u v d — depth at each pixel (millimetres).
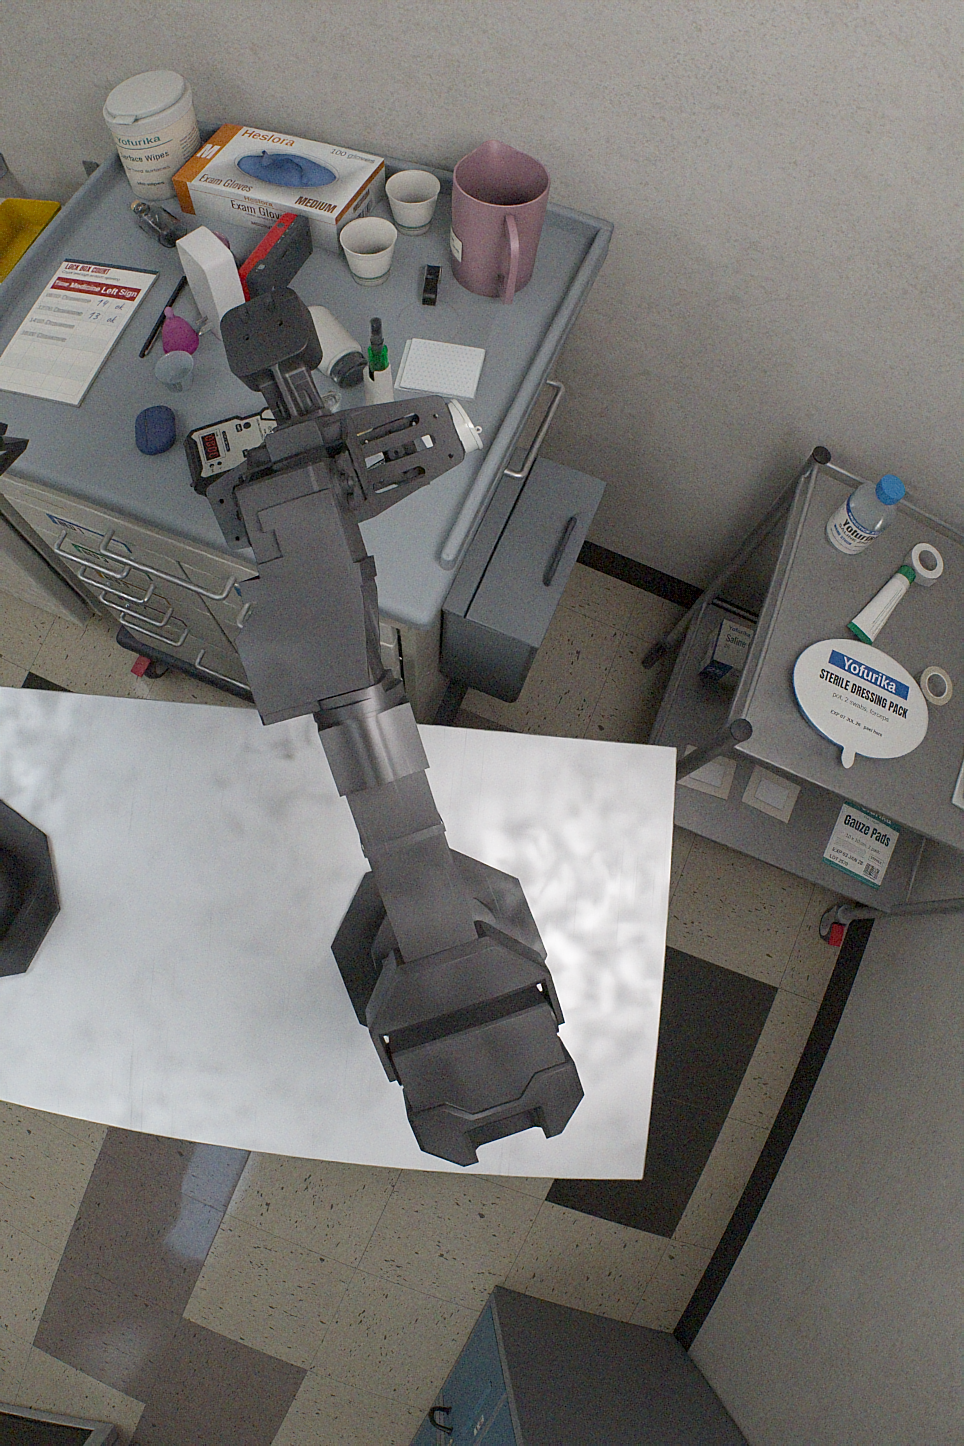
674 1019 1820
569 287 988
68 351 941
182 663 1753
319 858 928
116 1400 1565
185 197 967
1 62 967
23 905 894
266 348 445
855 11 571
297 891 920
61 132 1133
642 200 964
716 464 1457
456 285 982
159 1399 1575
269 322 445
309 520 393
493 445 902
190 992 892
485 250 891
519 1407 1121
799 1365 1168
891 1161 1278
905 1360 929
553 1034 473
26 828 911
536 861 935
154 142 895
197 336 946
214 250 809
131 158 920
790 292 1007
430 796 441
